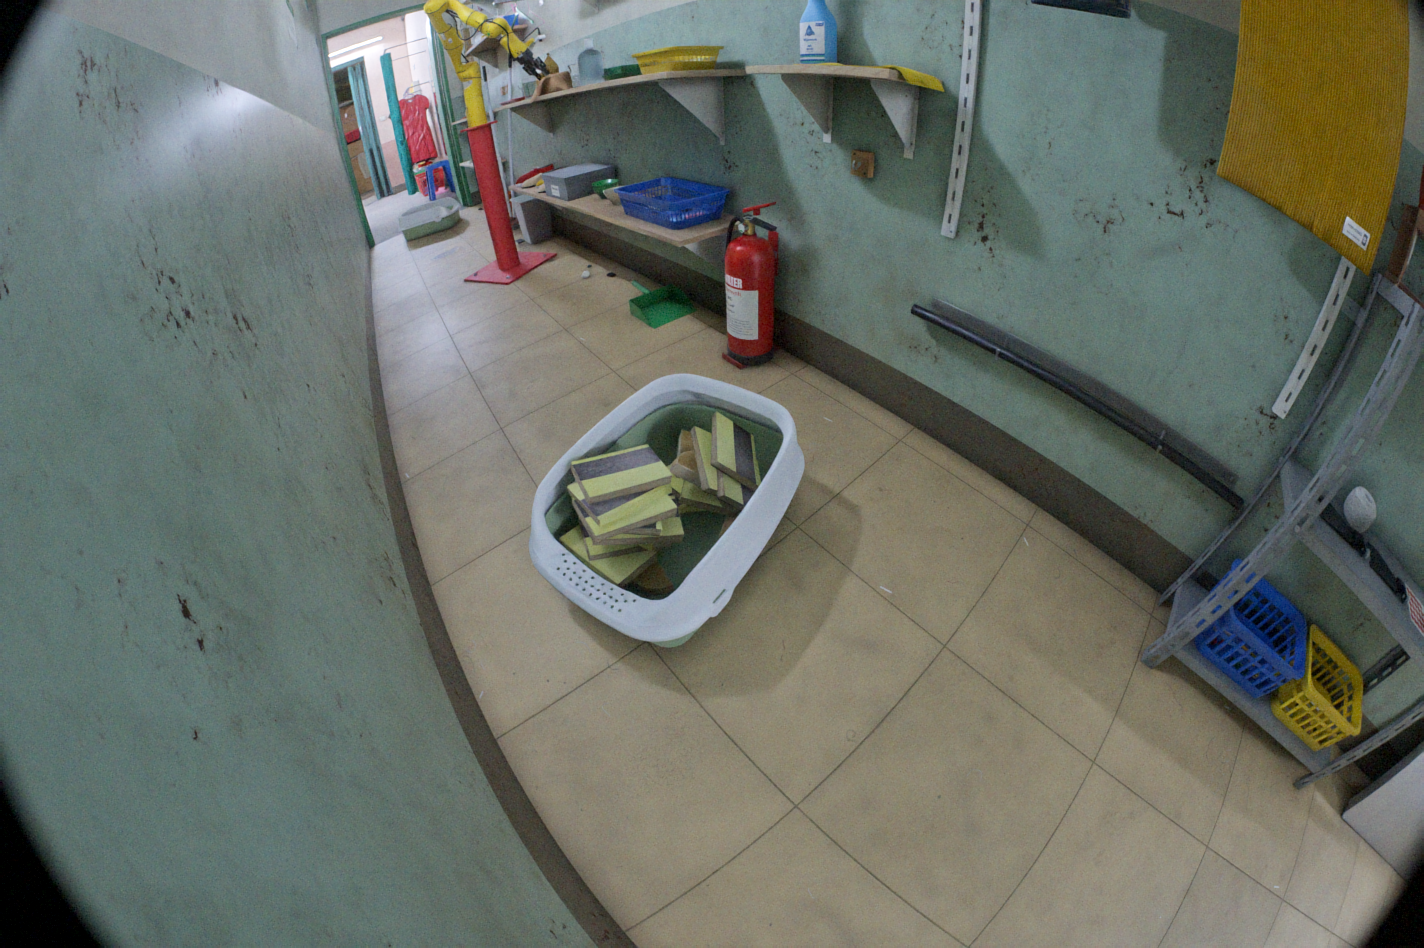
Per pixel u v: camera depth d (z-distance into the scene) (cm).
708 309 174.5
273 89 63.1
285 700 20.9
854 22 74.8
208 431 25.1
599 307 180.5
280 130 70.9
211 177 30.5
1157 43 34.7
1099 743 55.8
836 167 101.3
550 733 66.5
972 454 110.0
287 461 42.6
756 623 83.2
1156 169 47.6
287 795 14.4
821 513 102.0
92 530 7.6
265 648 22.0
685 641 77.9
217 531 22.0
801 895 46.4
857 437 119.8
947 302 96.9
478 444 122.1
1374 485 24.8
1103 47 42.8
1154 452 65.8
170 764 6.6
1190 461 60.0
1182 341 56.8
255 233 48.4
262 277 49.5
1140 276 59.2
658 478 84.0
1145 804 43.6
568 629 82.1
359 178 657.5
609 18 129.3
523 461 116.6
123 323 13.3
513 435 124.5
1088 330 72.6
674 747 65.8
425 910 17.4
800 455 96.0
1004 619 78.9
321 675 28.3
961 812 53.2
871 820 54.7
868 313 117.0
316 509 46.5
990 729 63.2
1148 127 44.9
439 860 24.7
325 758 21.2
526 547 96.4
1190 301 52.7
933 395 112.3
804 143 104.3
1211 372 53.6
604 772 62.1
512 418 130.1
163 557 13.9
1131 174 51.9
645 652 79.0
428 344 169.3
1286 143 20.7
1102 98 48.6
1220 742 45.3
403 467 115.5
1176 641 57.1
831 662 76.5
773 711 70.3
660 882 48.4
